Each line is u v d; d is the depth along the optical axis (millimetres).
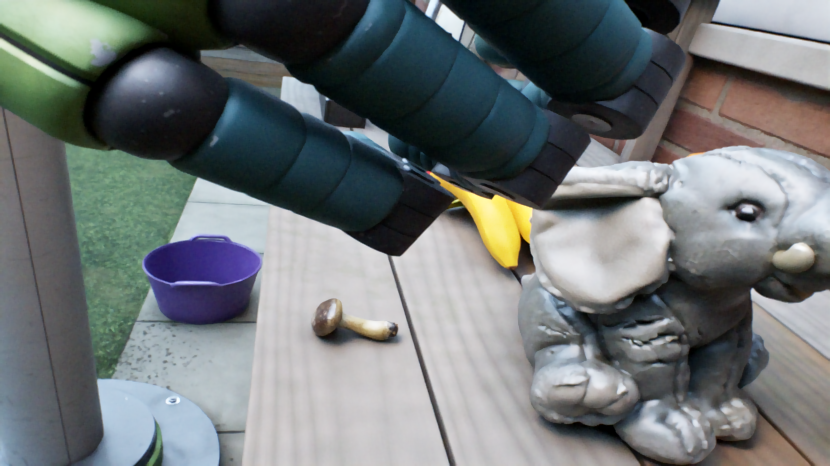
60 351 906
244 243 2141
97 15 60
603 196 340
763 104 758
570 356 372
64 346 907
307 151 73
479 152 82
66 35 58
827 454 387
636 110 91
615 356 363
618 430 361
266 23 59
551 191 93
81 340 938
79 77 59
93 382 1009
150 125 62
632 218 334
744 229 300
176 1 59
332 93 71
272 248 545
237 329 1663
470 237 629
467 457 342
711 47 805
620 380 342
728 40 775
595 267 349
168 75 62
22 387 906
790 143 714
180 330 1624
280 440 335
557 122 89
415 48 68
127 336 1570
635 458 361
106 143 69
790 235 283
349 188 79
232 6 59
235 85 69
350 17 62
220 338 1615
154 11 61
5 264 789
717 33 796
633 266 329
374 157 82
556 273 358
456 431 360
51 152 763
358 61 65
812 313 574
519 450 353
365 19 63
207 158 68
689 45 849
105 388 1209
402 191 85
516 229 543
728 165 307
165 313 1656
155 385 1354
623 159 951
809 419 419
